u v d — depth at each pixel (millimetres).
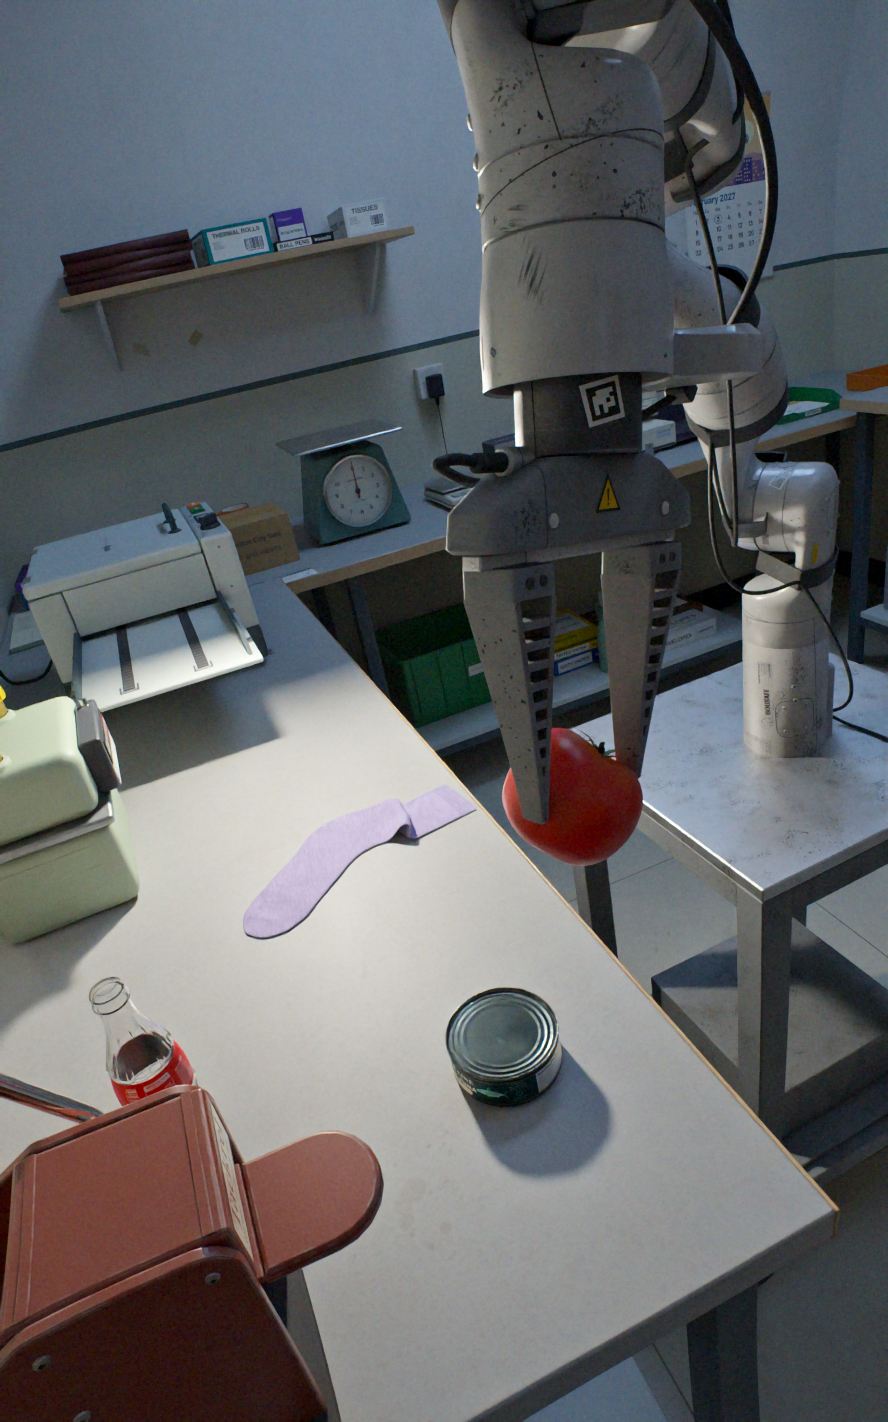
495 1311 478
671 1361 1103
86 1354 357
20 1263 371
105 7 1913
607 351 294
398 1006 702
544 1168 552
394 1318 485
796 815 879
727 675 1175
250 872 912
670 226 2590
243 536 2009
